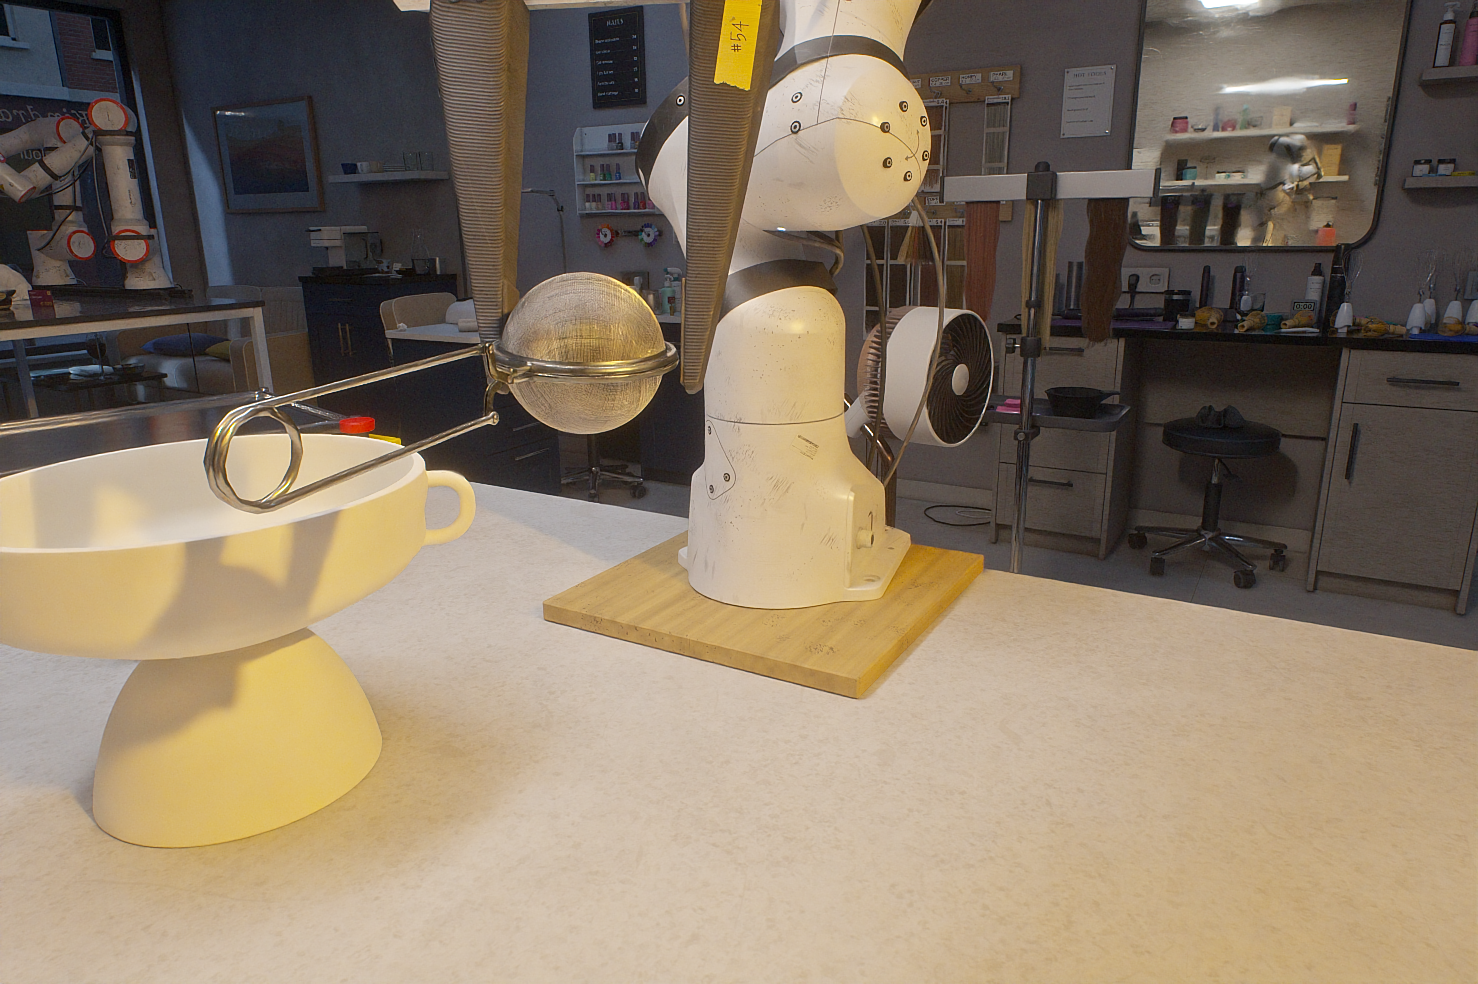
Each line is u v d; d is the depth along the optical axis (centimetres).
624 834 49.5
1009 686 64.4
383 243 539.6
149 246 338.6
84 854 48.6
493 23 27.6
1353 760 55.1
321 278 503.7
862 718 60.6
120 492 58.2
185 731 49.1
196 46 582.3
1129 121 335.2
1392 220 304.0
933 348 176.9
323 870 47.1
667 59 421.5
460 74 27.6
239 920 43.8
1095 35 334.3
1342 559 294.5
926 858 47.3
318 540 45.2
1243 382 332.6
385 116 515.9
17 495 52.9
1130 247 344.5
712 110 26.8
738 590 74.1
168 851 48.7
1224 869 46.1
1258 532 343.9
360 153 532.2
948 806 51.4
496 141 27.5
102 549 40.6
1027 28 344.8
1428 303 296.4
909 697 63.1
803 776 54.4
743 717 60.9
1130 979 39.6
